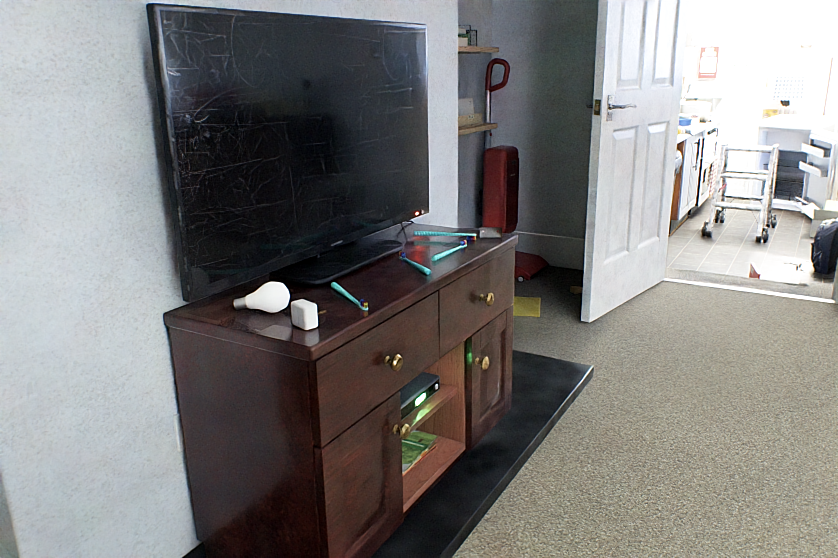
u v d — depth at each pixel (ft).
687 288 11.077
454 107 7.658
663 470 6.178
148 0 4.145
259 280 5.005
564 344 8.966
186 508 4.975
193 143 4.055
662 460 6.332
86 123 3.907
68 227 3.898
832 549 5.151
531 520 5.534
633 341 9.024
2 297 3.631
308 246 5.107
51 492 4.030
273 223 4.745
